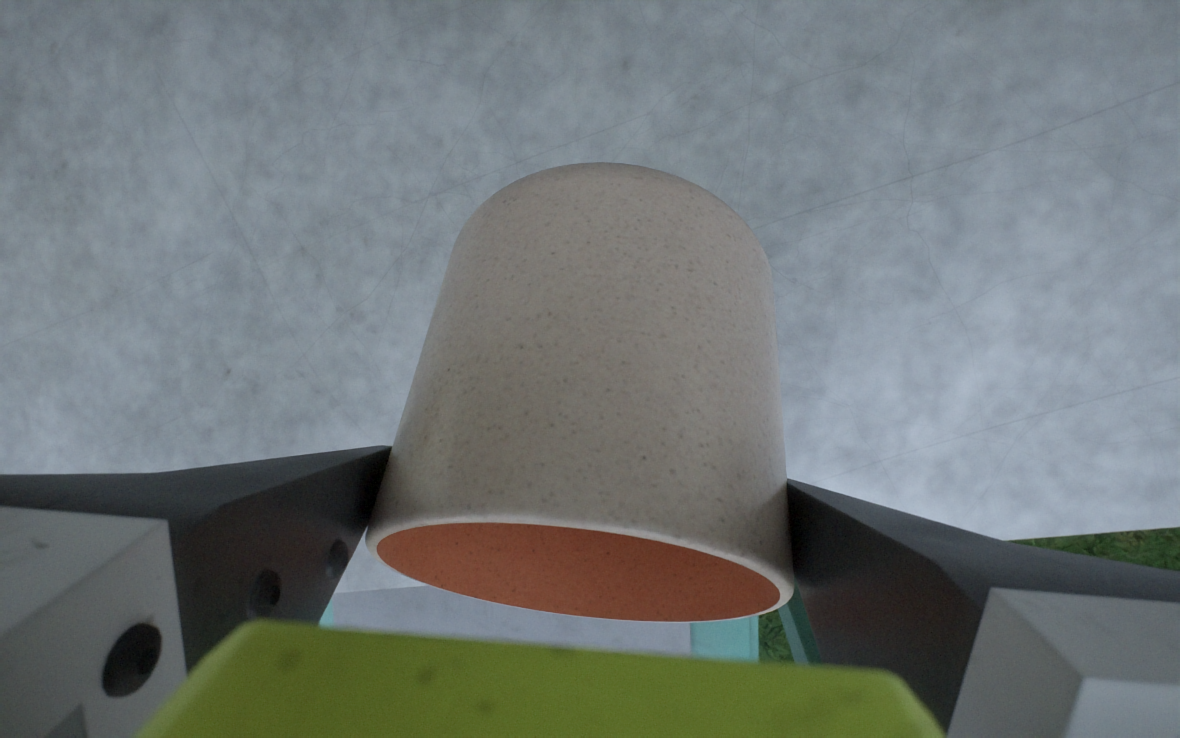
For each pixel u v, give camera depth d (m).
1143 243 0.177
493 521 0.083
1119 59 0.173
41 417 0.244
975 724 0.055
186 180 0.222
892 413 0.193
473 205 0.207
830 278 0.192
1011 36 0.176
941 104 0.181
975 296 0.186
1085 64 0.174
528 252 0.107
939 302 0.187
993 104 0.179
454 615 0.902
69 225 0.232
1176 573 0.066
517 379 0.092
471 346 0.101
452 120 0.205
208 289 0.226
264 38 0.212
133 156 0.225
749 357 0.106
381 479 0.112
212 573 0.062
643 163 0.196
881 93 0.183
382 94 0.207
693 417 0.091
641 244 0.106
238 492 0.069
